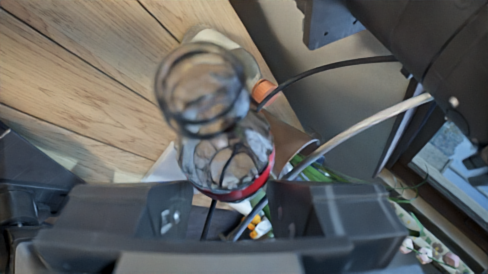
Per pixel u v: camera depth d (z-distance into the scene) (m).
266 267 0.051
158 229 0.081
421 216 1.079
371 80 0.508
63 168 0.374
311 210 0.074
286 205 0.107
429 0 0.077
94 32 0.318
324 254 0.055
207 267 0.051
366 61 0.175
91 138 0.423
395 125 0.513
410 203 1.063
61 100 0.343
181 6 0.377
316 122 1.301
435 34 0.079
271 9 0.597
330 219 0.067
